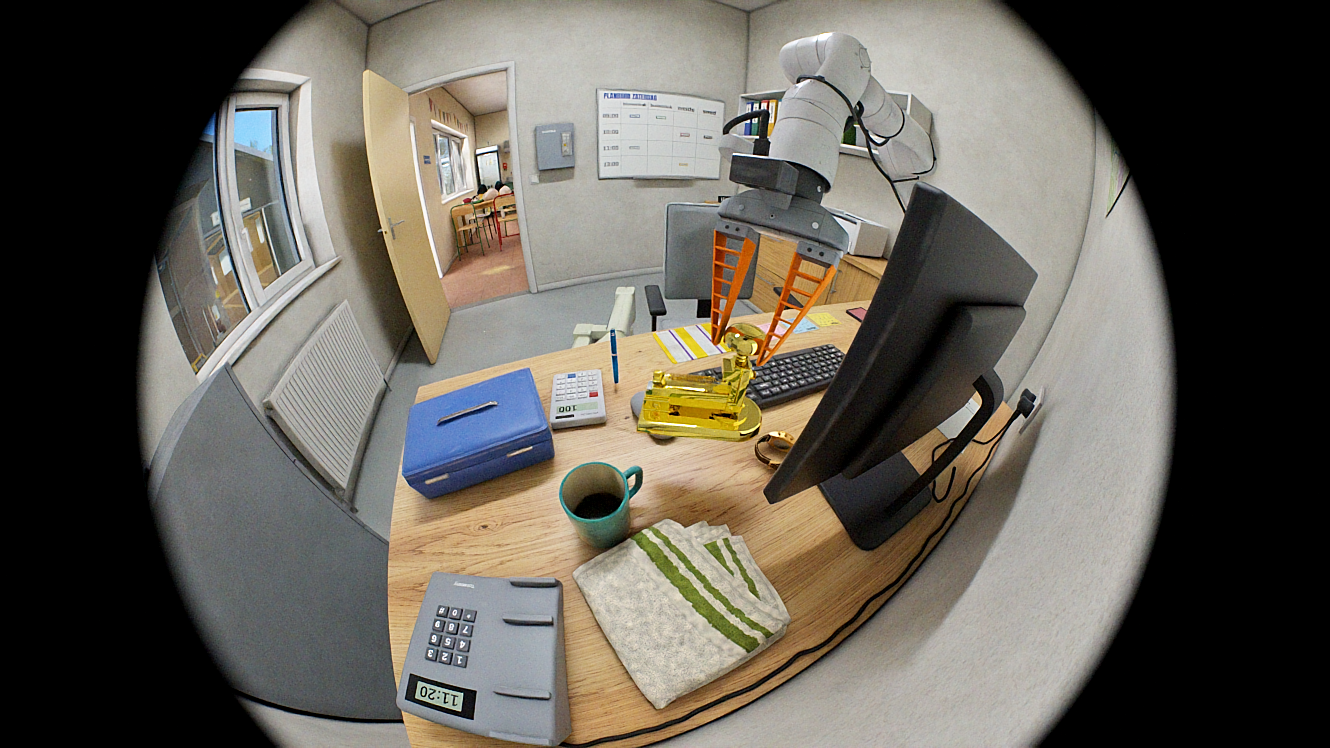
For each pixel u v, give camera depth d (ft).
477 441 1.293
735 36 5.074
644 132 6.804
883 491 1.354
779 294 3.887
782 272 6.496
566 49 4.455
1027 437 0.876
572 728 0.633
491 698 0.563
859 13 2.103
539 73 4.726
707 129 7.217
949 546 0.904
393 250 4.233
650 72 5.581
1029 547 0.286
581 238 8.367
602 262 9.126
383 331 5.630
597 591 0.999
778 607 0.947
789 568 1.140
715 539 1.214
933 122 2.645
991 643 0.179
